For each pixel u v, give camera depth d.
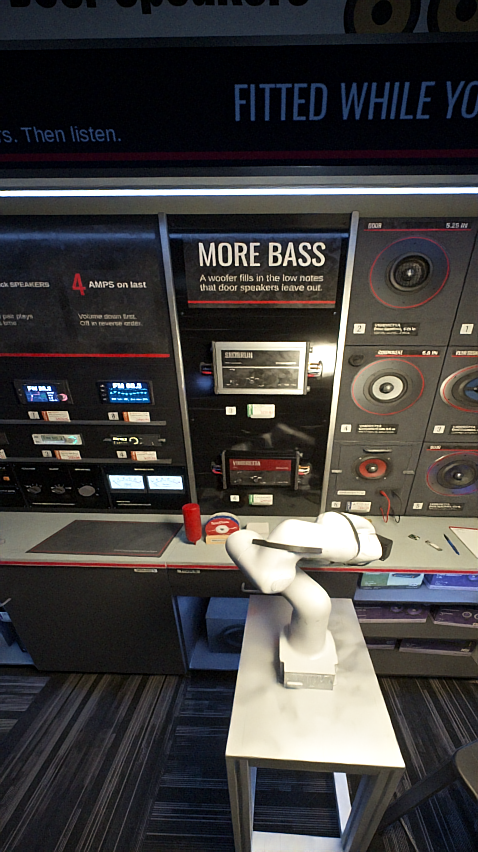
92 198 0.724
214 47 0.580
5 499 1.193
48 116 0.628
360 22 0.817
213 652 1.248
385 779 0.494
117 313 0.893
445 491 1.130
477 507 1.159
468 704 1.122
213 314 0.888
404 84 0.595
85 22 0.830
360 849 0.646
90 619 1.037
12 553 0.927
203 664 1.196
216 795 0.868
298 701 0.572
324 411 1.008
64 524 1.120
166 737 1.010
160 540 1.005
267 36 0.573
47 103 0.620
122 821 0.815
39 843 0.775
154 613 1.015
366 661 0.656
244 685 0.602
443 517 1.204
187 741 0.999
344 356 0.930
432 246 0.802
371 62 0.583
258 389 0.932
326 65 0.587
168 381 0.977
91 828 0.802
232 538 0.541
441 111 0.610
